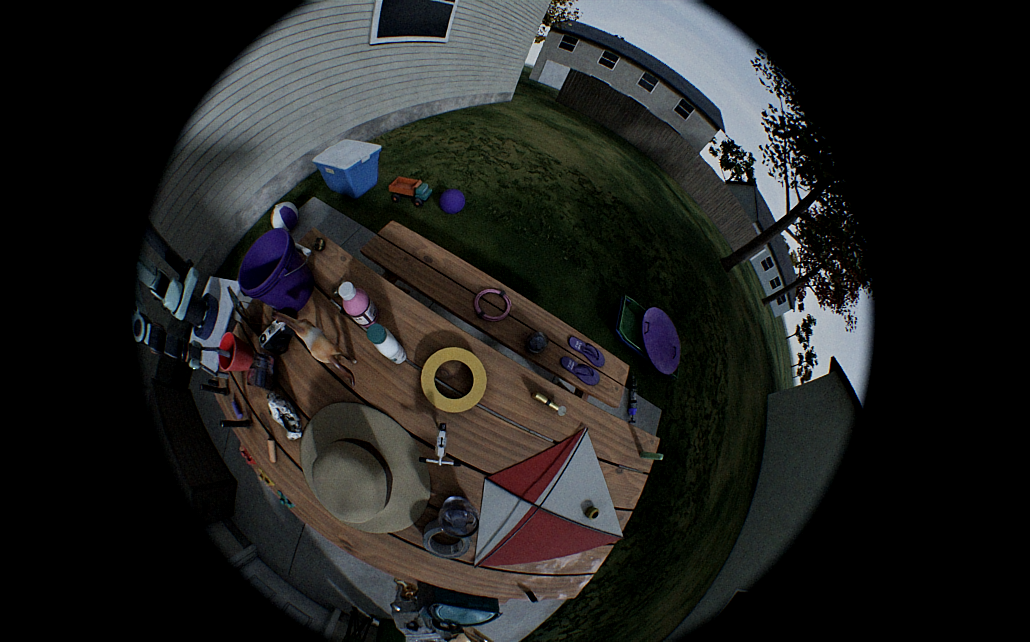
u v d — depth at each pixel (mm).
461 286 929
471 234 1593
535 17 1269
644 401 1453
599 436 517
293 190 1304
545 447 474
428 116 2397
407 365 466
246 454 282
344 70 711
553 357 905
